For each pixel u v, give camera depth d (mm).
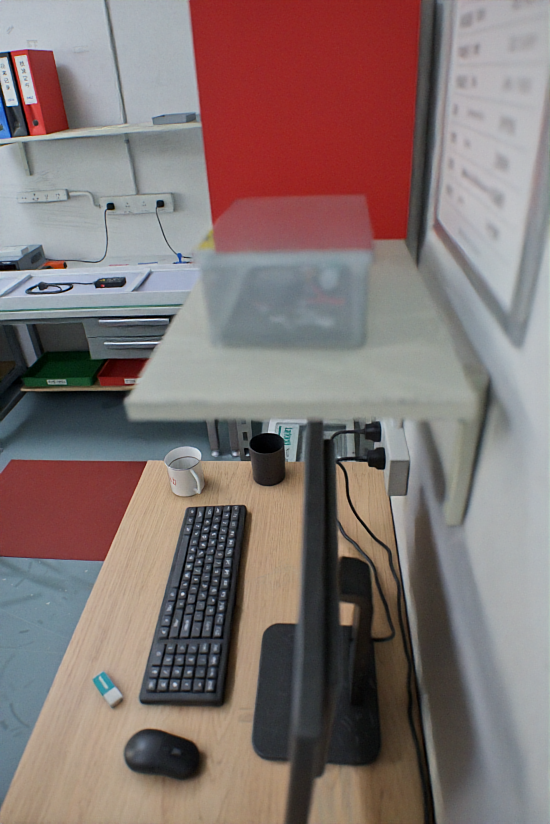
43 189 2632
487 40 429
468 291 536
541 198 330
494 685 445
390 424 1000
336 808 678
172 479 1201
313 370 439
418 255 820
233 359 464
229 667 861
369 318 522
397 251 701
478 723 488
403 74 636
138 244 2754
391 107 658
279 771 722
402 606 941
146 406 415
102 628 935
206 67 653
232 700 813
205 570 1008
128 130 2177
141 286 2283
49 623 1810
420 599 807
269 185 725
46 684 1618
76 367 3030
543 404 351
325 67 641
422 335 484
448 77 559
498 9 397
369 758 719
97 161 2540
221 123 688
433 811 673
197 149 2478
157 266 2432
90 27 2226
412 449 890
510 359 415
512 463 411
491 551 462
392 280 609
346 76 644
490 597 462
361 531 1101
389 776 707
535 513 364
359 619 668
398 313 528
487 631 469
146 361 3041
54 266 2631
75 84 2357
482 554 489
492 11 412
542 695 343
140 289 2252
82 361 3091
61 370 3010
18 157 2553
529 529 375
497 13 400
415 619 849
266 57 641
